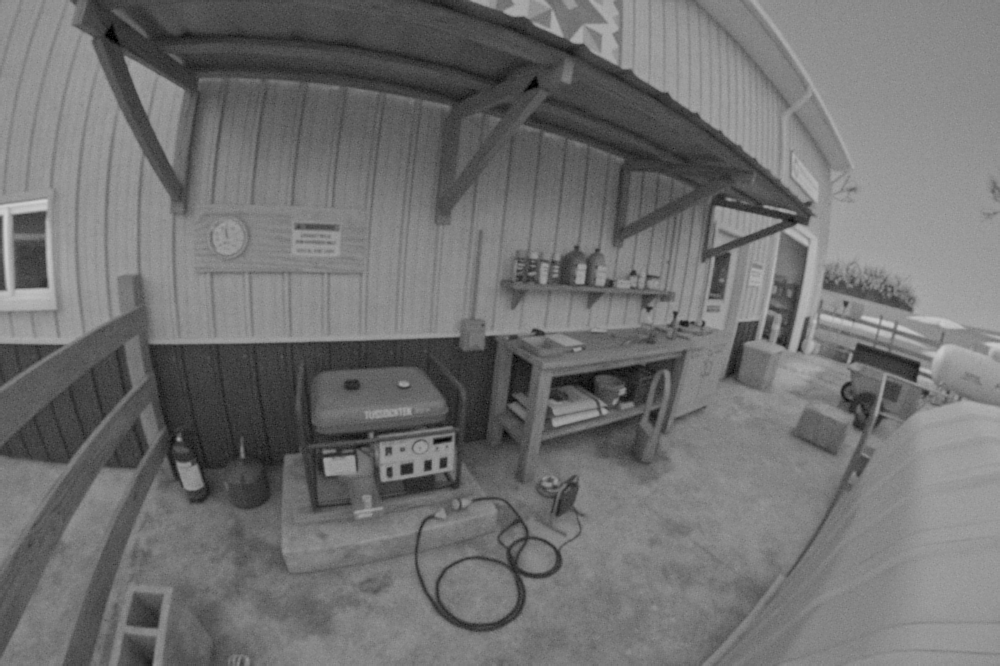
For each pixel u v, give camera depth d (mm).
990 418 410
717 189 1962
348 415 1369
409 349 2224
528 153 2287
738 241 3158
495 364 2500
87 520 911
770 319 7600
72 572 599
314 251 1779
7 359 845
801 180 4852
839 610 320
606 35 2289
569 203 2539
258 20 784
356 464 1431
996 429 351
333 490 1643
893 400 1608
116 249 1235
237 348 1707
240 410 1776
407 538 1457
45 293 1019
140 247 1313
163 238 1375
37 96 658
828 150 5251
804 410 2757
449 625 1128
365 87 1588
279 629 917
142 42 626
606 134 2082
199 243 1462
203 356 1611
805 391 4112
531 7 1956
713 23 2948
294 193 1683
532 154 2301
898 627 156
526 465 2149
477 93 1693
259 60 1198
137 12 487
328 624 1015
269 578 1148
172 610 590
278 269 1708
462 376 2438
